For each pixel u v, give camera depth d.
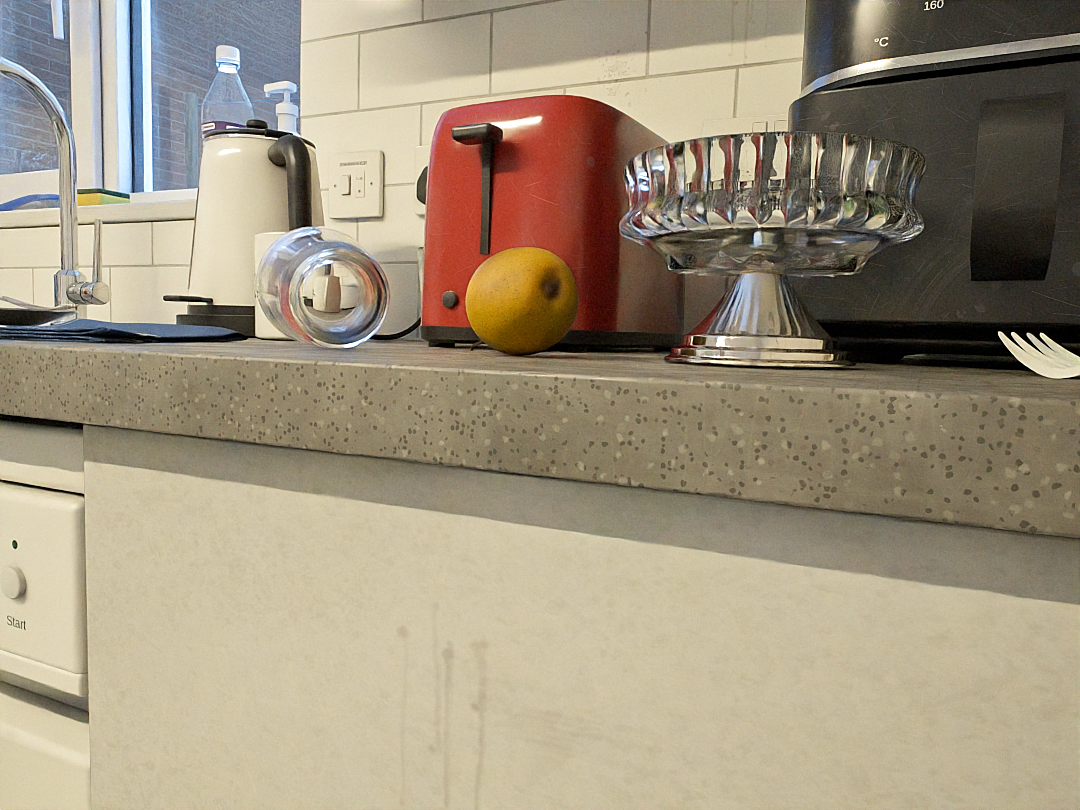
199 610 0.401
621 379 0.272
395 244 1.045
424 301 0.640
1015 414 0.222
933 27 0.464
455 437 0.302
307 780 0.376
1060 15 0.433
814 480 0.246
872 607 0.262
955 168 0.462
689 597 0.289
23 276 1.387
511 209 0.589
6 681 0.552
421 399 0.308
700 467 0.262
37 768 0.479
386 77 1.034
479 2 0.968
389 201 1.044
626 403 0.271
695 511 0.286
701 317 0.876
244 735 0.393
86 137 1.478
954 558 0.251
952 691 0.253
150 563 0.414
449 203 0.617
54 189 1.527
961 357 0.764
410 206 1.031
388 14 1.026
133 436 0.413
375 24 1.036
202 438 0.392
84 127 1.479
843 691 0.268
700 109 0.861
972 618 0.250
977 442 0.226
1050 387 0.282
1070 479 0.217
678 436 0.264
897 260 0.481
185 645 0.407
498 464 0.295
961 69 0.462
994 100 0.408
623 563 0.299
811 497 0.247
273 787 0.386
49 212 1.337
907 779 0.261
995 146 0.395
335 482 0.357
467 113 0.613
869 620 0.263
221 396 0.354
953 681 0.253
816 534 0.268
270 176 0.838
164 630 0.413
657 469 0.268
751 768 0.283
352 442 0.324
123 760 0.434
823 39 0.512
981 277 0.452
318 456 0.360
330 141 1.080
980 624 0.249
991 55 0.450
